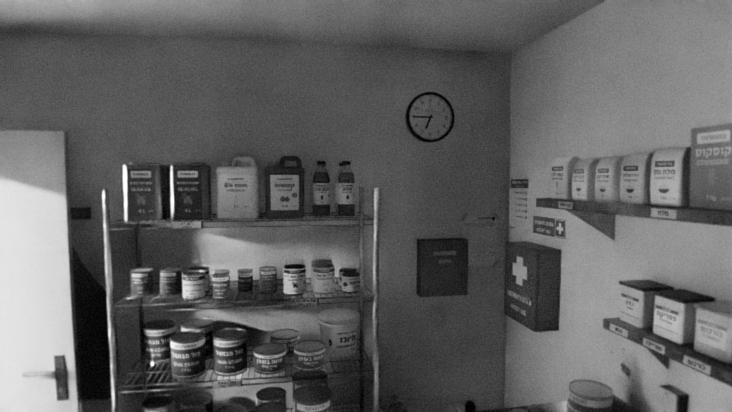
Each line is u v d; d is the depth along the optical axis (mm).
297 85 2433
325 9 1962
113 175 2295
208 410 2224
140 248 2318
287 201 2091
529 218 2464
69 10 1912
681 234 1493
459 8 1947
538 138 2364
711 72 1368
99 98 2261
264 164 2427
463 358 2697
